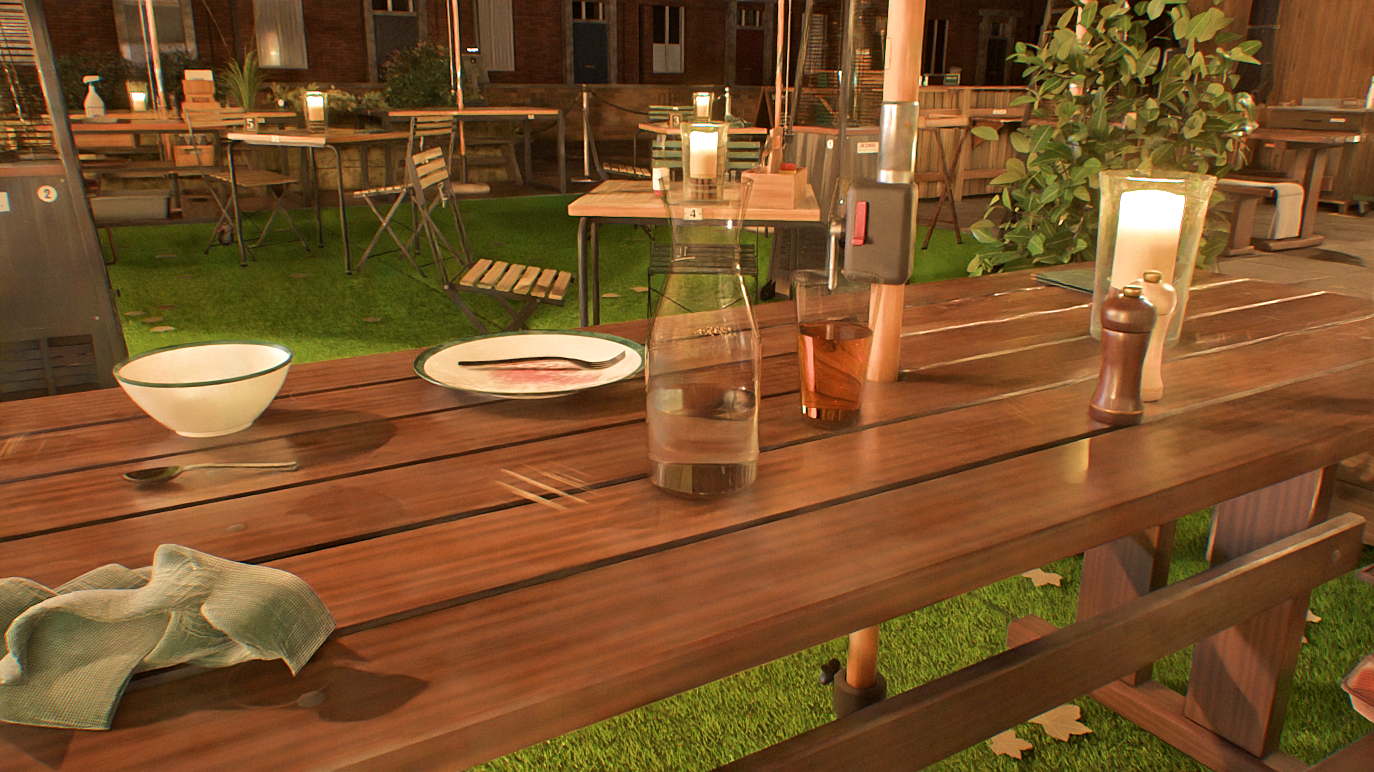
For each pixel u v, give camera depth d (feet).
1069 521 2.689
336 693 1.904
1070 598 7.378
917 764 3.549
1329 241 23.780
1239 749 5.385
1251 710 5.305
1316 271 20.035
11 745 1.748
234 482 2.859
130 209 20.585
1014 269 7.564
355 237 22.623
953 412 3.537
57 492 2.778
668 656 2.055
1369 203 29.121
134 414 3.406
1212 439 3.304
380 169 31.768
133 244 21.345
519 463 3.025
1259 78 30.355
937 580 2.443
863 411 3.531
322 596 2.253
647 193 10.305
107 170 20.020
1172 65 7.380
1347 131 28.132
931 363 4.127
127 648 1.909
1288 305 5.272
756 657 2.184
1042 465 3.064
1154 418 3.531
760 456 3.108
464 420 3.388
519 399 3.640
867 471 3.002
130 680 1.937
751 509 2.731
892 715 3.418
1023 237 7.817
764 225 9.336
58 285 8.477
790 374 3.952
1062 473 3.005
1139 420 3.436
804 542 2.542
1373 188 29.028
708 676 2.123
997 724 3.748
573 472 2.963
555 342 4.172
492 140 32.365
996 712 3.724
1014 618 7.143
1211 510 8.958
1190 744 5.589
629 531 2.591
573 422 3.382
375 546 2.492
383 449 3.121
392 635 2.101
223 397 3.083
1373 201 27.881
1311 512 4.895
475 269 10.652
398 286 17.648
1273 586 4.647
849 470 3.008
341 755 1.733
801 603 2.249
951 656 6.666
